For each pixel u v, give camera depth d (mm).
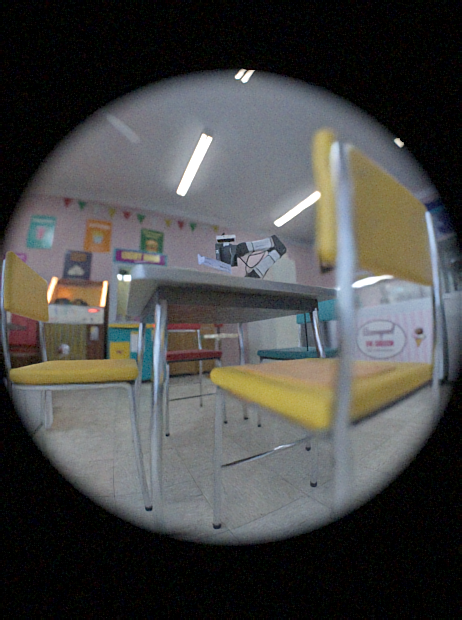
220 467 514
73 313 2476
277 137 2465
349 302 223
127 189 3287
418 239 349
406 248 320
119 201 3491
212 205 3903
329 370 409
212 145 2575
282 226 4755
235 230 4635
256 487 684
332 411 228
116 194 3377
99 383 579
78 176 2829
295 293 745
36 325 2616
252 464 838
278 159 2839
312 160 2839
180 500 617
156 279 513
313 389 286
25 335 2511
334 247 237
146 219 3720
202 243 4191
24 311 590
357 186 258
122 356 2579
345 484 199
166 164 2846
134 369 622
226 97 1921
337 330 232
